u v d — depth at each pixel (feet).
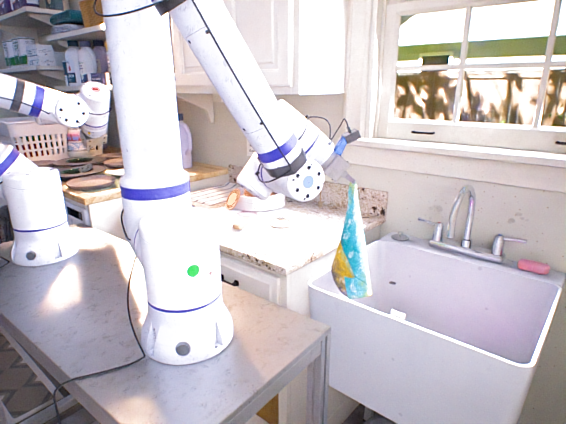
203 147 7.570
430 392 3.311
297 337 2.906
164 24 2.681
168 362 2.620
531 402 4.676
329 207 5.716
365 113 5.215
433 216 4.939
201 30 2.379
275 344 2.829
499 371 2.859
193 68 5.587
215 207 5.755
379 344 3.522
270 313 3.215
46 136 7.812
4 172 4.226
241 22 4.785
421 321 4.883
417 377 3.354
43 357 2.803
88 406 2.445
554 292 3.870
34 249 4.064
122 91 2.691
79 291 3.578
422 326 4.886
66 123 4.129
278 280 4.037
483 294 4.343
